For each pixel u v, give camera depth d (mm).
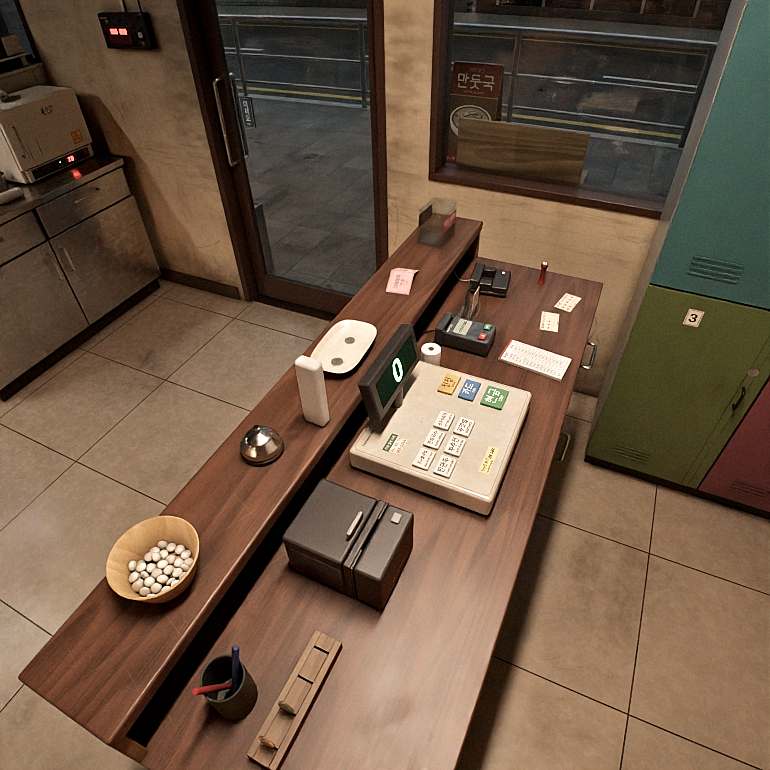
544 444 1161
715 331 1610
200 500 918
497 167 2219
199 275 3288
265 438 962
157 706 789
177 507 908
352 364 1164
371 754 739
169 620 761
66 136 2645
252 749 728
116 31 2347
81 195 2649
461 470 1037
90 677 702
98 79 2630
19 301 2507
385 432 1116
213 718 776
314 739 754
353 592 893
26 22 2586
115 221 2883
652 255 1756
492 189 2107
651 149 5090
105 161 2778
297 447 1003
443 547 982
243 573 952
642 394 1877
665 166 4755
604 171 4674
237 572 835
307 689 786
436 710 780
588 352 2409
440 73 1922
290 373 1161
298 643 858
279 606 905
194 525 880
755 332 1556
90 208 2718
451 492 1018
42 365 2771
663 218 1736
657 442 1983
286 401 1096
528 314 1522
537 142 2083
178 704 791
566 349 1401
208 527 877
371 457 1069
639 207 1904
